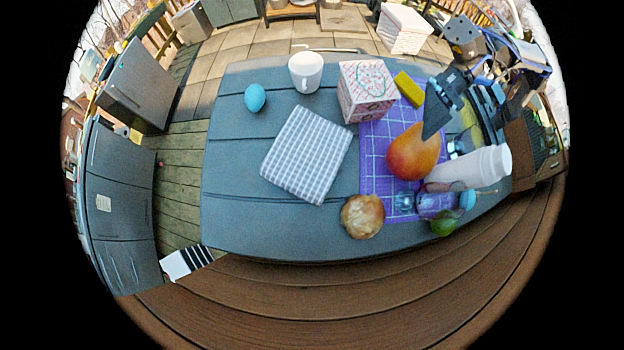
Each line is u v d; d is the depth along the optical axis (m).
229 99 0.438
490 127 0.364
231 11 1.321
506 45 0.082
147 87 0.746
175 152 1.036
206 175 0.365
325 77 0.456
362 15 1.588
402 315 0.128
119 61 0.371
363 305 0.194
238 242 0.312
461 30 0.126
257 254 0.304
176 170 0.987
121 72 0.425
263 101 0.397
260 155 0.383
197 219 0.873
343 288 0.275
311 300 0.231
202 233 0.318
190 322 0.068
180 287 0.152
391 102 0.321
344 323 0.146
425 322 0.084
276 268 0.393
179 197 0.917
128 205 0.485
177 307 0.086
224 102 0.436
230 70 0.479
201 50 1.450
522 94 0.150
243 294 0.222
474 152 0.185
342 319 0.163
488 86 0.161
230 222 0.328
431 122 0.235
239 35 1.479
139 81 0.642
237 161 0.378
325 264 0.438
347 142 0.327
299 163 0.307
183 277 0.197
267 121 0.412
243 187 0.357
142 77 0.666
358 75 0.314
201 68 1.333
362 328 0.124
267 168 0.300
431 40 1.495
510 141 0.372
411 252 0.406
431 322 0.076
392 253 0.444
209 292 0.186
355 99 0.297
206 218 0.327
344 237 0.319
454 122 0.409
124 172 0.509
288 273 0.365
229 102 0.435
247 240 0.315
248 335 0.096
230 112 0.424
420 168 0.266
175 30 1.296
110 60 0.287
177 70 1.372
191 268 0.536
